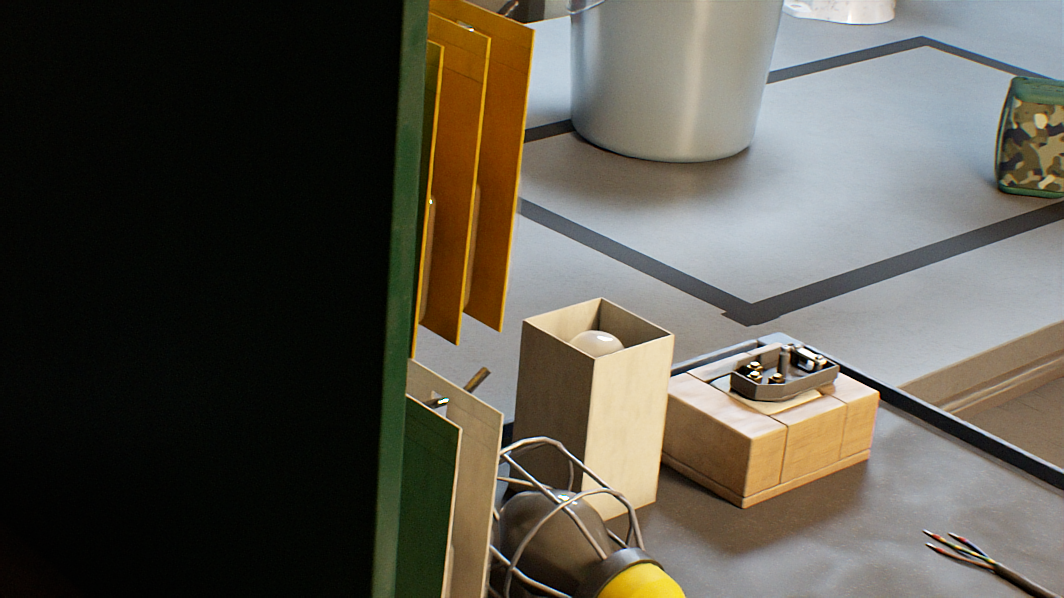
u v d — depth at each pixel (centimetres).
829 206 211.9
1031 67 266.1
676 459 126.9
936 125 240.1
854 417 127.7
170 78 72.7
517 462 122.2
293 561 73.7
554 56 253.3
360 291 66.5
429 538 76.2
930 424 136.0
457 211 70.3
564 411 117.7
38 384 86.6
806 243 201.7
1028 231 209.9
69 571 88.4
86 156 78.8
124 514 83.2
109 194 78.1
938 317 187.3
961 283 195.4
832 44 268.4
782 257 197.8
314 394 70.1
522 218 201.7
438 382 77.3
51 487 87.9
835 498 125.4
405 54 62.3
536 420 119.9
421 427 75.3
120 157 76.8
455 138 69.6
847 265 197.3
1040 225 211.8
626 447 119.4
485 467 76.1
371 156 64.4
